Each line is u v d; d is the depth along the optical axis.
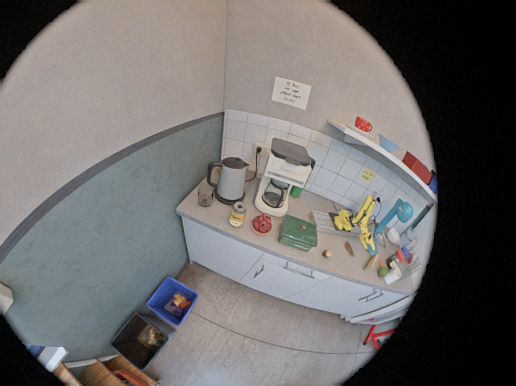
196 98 0.566
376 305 0.371
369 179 0.534
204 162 0.897
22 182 0.137
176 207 0.779
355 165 0.565
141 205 0.523
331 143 0.601
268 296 1.085
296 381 0.360
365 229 0.418
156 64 0.312
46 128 0.155
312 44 0.319
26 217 0.155
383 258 0.383
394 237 0.434
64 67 0.120
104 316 0.439
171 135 0.532
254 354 0.678
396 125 0.251
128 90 0.290
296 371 0.448
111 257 0.442
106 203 0.373
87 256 0.341
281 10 0.244
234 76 0.663
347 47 0.208
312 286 0.627
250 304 1.045
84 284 0.335
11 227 0.118
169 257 0.914
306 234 0.511
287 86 0.559
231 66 0.626
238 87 0.701
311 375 0.354
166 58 0.326
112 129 0.307
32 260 0.167
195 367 0.614
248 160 0.986
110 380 0.251
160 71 0.340
